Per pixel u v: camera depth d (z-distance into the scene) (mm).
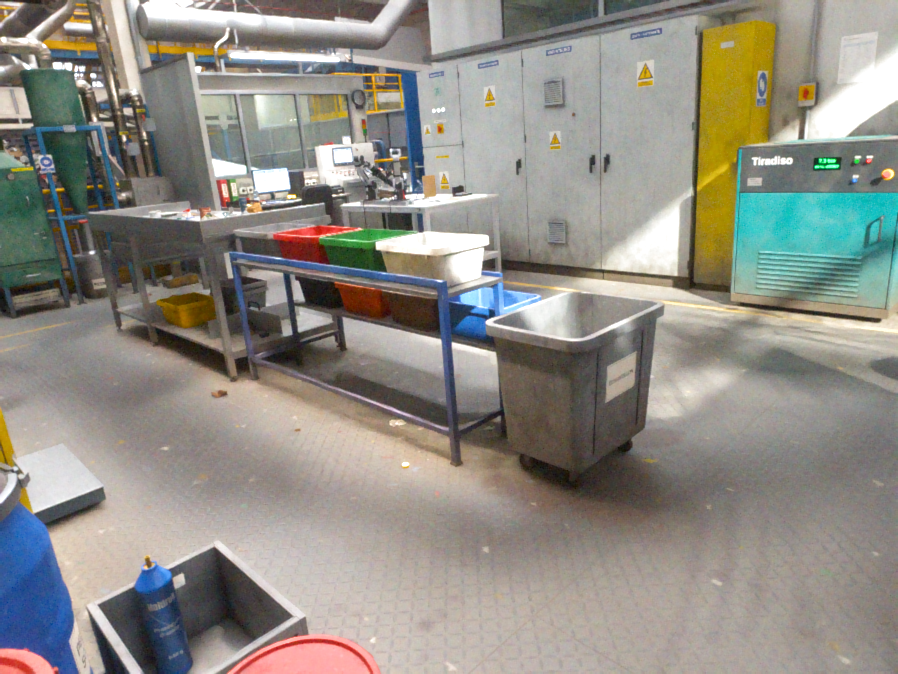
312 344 4366
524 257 6127
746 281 4352
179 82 6361
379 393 3390
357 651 1098
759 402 2921
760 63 4370
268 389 3578
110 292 5069
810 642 1566
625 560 1918
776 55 4501
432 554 2018
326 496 2410
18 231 5821
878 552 1866
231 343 3891
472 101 6082
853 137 4034
